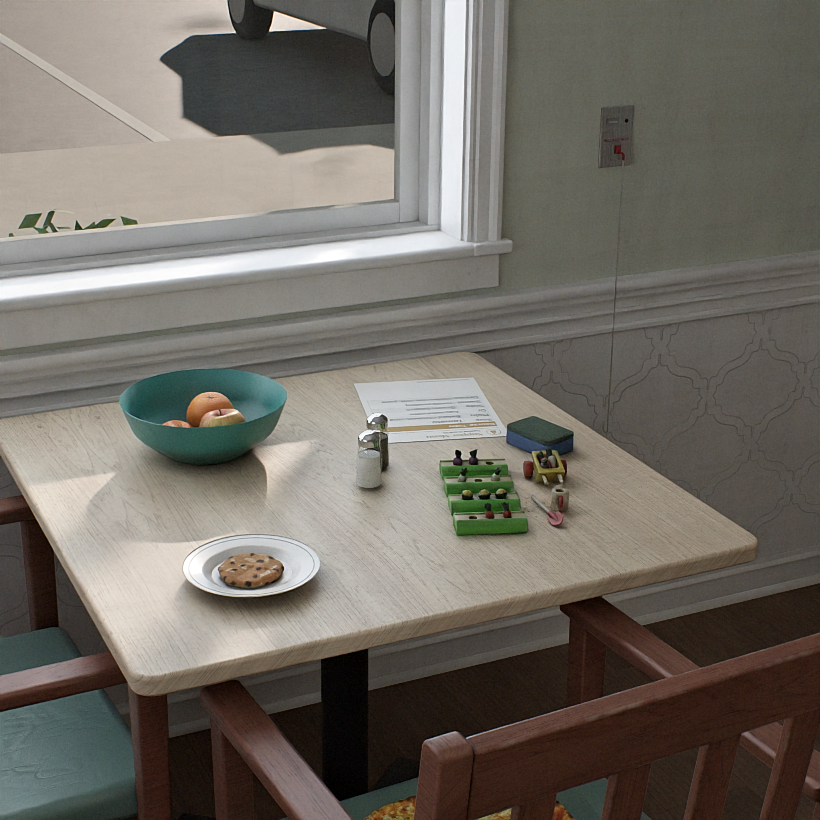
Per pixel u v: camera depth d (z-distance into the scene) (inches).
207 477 91.46
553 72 113.16
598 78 114.96
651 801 110.54
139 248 109.63
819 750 116.81
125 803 81.18
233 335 107.98
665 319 124.57
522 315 118.75
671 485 91.09
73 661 76.57
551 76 113.20
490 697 123.32
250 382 98.14
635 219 120.66
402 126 115.26
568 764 55.78
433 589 78.56
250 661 72.20
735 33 118.86
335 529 85.01
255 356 110.13
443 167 115.33
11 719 86.72
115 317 104.29
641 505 88.40
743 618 135.92
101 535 84.00
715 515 87.24
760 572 138.99
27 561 95.62
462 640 126.87
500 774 54.19
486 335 118.00
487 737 53.77
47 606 96.81
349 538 83.98
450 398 104.11
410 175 116.91
